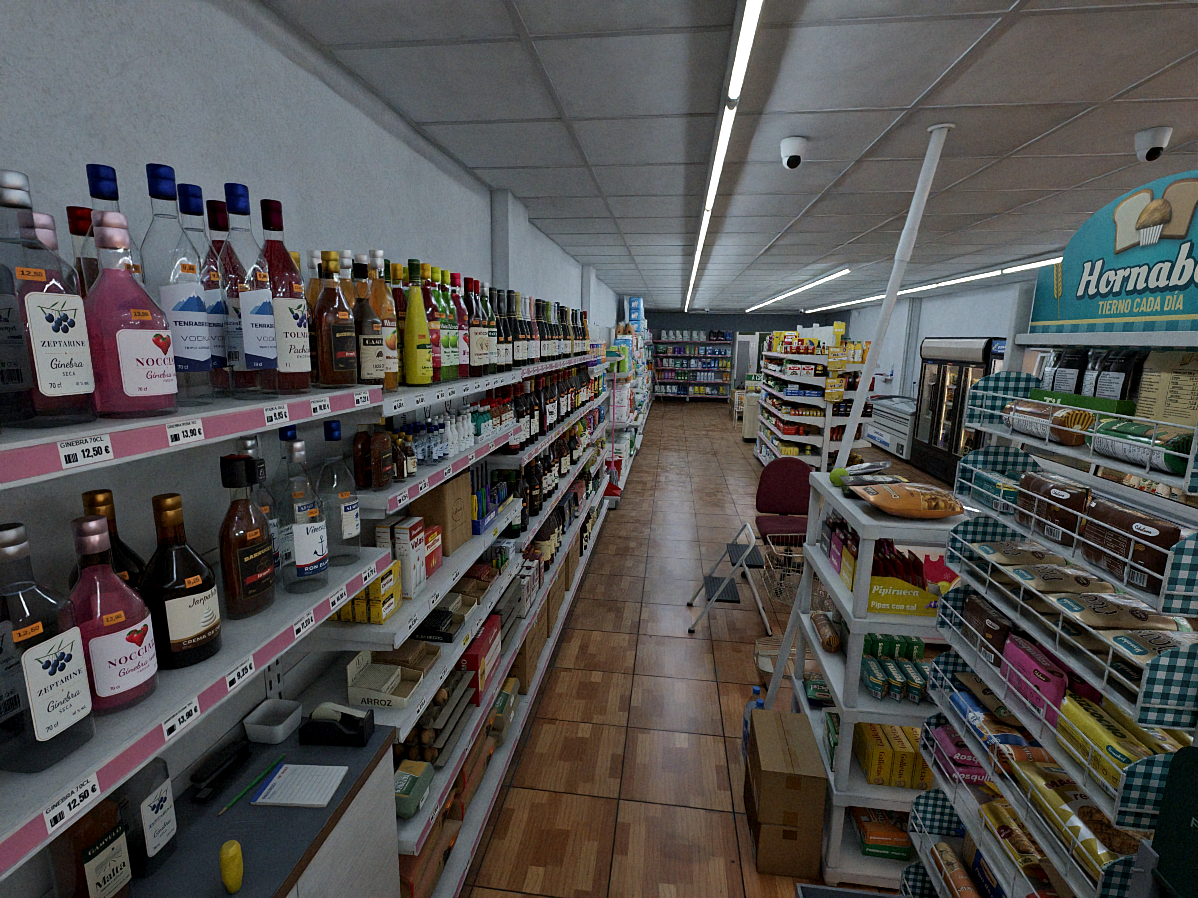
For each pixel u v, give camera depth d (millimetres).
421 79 1847
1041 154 2476
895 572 1857
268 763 1261
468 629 1910
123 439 672
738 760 2576
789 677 2997
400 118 2148
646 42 1595
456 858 1910
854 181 2942
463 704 1906
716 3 1403
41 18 937
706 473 8096
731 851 2117
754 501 6726
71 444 614
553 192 3263
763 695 3051
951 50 1612
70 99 987
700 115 2094
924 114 2065
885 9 1418
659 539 5400
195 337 839
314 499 1243
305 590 1111
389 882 1410
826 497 2153
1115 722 1031
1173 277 1005
